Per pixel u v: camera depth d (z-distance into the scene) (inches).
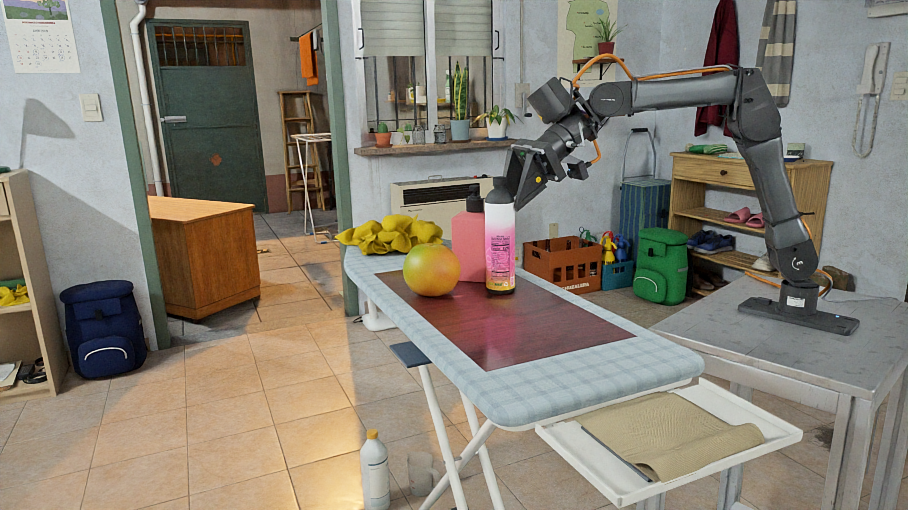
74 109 103.22
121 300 105.30
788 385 35.92
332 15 116.92
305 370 107.42
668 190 146.51
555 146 40.91
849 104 110.80
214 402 96.88
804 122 119.24
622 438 25.33
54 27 99.34
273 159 252.81
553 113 41.16
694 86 39.40
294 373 106.36
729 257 132.05
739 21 129.74
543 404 27.30
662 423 26.37
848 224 113.87
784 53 119.13
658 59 152.40
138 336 108.22
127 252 111.81
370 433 68.40
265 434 87.21
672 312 130.59
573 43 140.91
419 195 129.90
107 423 91.42
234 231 137.05
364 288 45.31
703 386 30.07
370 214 129.92
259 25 238.73
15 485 77.00
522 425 26.91
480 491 73.42
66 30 100.10
